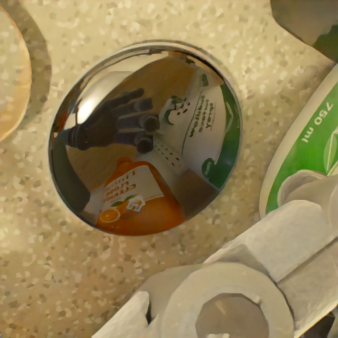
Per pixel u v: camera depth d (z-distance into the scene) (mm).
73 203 259
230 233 311
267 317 109
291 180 180
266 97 288
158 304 109
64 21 245
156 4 255
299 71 288
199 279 107
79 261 289
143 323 107
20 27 241
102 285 298
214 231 307
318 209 121
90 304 300
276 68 284
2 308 285
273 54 281
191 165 263
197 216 301
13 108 241
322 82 290
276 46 280
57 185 255
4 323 288
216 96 258
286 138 293
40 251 280
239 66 277
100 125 245
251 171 301
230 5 265
